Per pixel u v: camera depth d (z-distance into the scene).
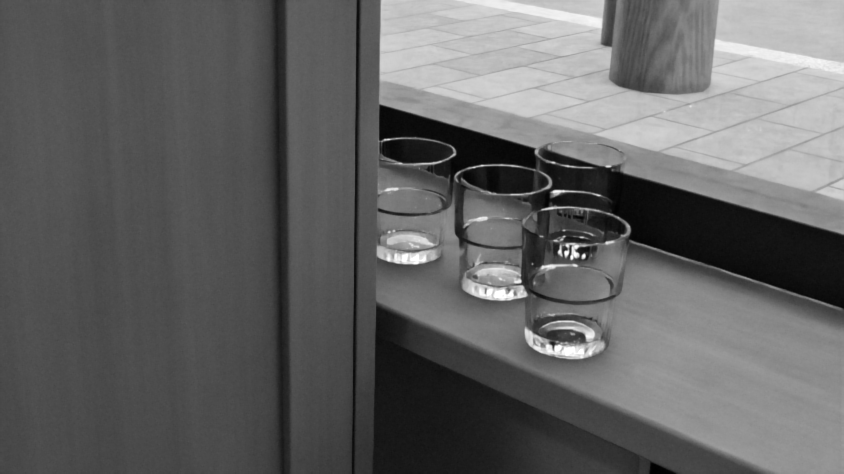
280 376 0.820
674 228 1.028
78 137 0.654
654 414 0.772
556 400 0.816
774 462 0.722
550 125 1.188
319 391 0.841
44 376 0.680
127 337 0.715
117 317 0.706
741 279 0.988
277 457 0.839
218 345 0.770
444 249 1.032
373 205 0.829
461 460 1.201
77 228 0.669
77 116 0.650
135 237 0.700
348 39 0.770
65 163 0.652
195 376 0.763
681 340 0.876
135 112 0.676
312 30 0.745
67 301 0.677
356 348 0.858
